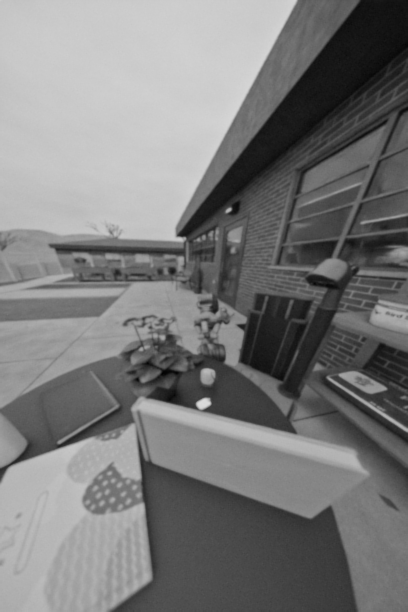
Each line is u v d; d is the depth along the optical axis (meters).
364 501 0.660
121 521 0.234
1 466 0.299
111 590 0.185
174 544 0.224
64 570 0.196
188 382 0.523
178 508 0.256
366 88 1.078
